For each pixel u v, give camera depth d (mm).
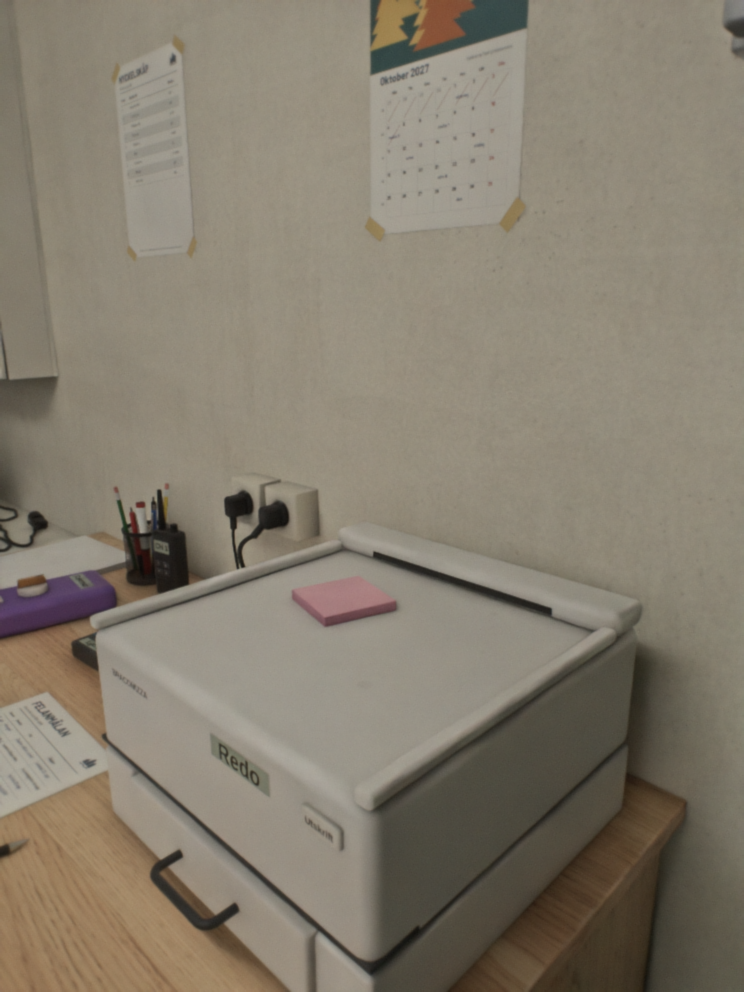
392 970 464
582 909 596
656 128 623
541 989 544
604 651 616
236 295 1087
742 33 276
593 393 712
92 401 1503
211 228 1098
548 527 779
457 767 475
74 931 577
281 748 480
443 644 621
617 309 678
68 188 1394
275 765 477
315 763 462
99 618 649
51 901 606
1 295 1485
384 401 914
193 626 658
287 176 958
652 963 796
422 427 878
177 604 707
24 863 648
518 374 768
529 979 535
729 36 571
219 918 536
